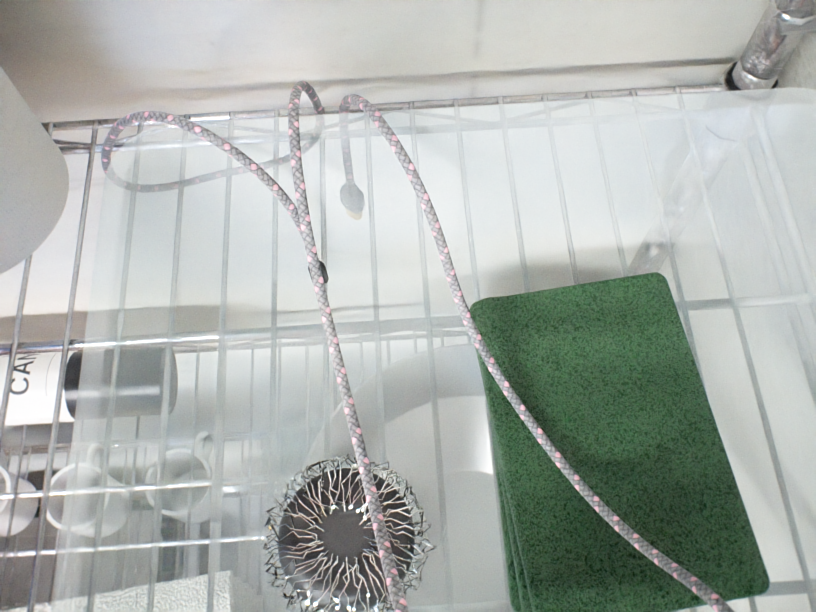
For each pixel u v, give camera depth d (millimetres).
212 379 1053
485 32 499
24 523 1079
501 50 515
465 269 803
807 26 434
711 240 672
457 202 684
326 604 337
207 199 654
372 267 442
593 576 341
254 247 733
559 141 611
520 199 686
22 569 1316
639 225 742
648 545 315
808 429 530
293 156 329
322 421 1265
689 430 369
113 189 632
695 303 434
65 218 667
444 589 687
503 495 370
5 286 772
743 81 484
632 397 376
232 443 1351
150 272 765
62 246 709
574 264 441
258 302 843
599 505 341
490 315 395
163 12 467
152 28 478
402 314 896
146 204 655
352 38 497
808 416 529
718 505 354
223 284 438
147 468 1473
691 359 384
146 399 737
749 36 518
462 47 510
